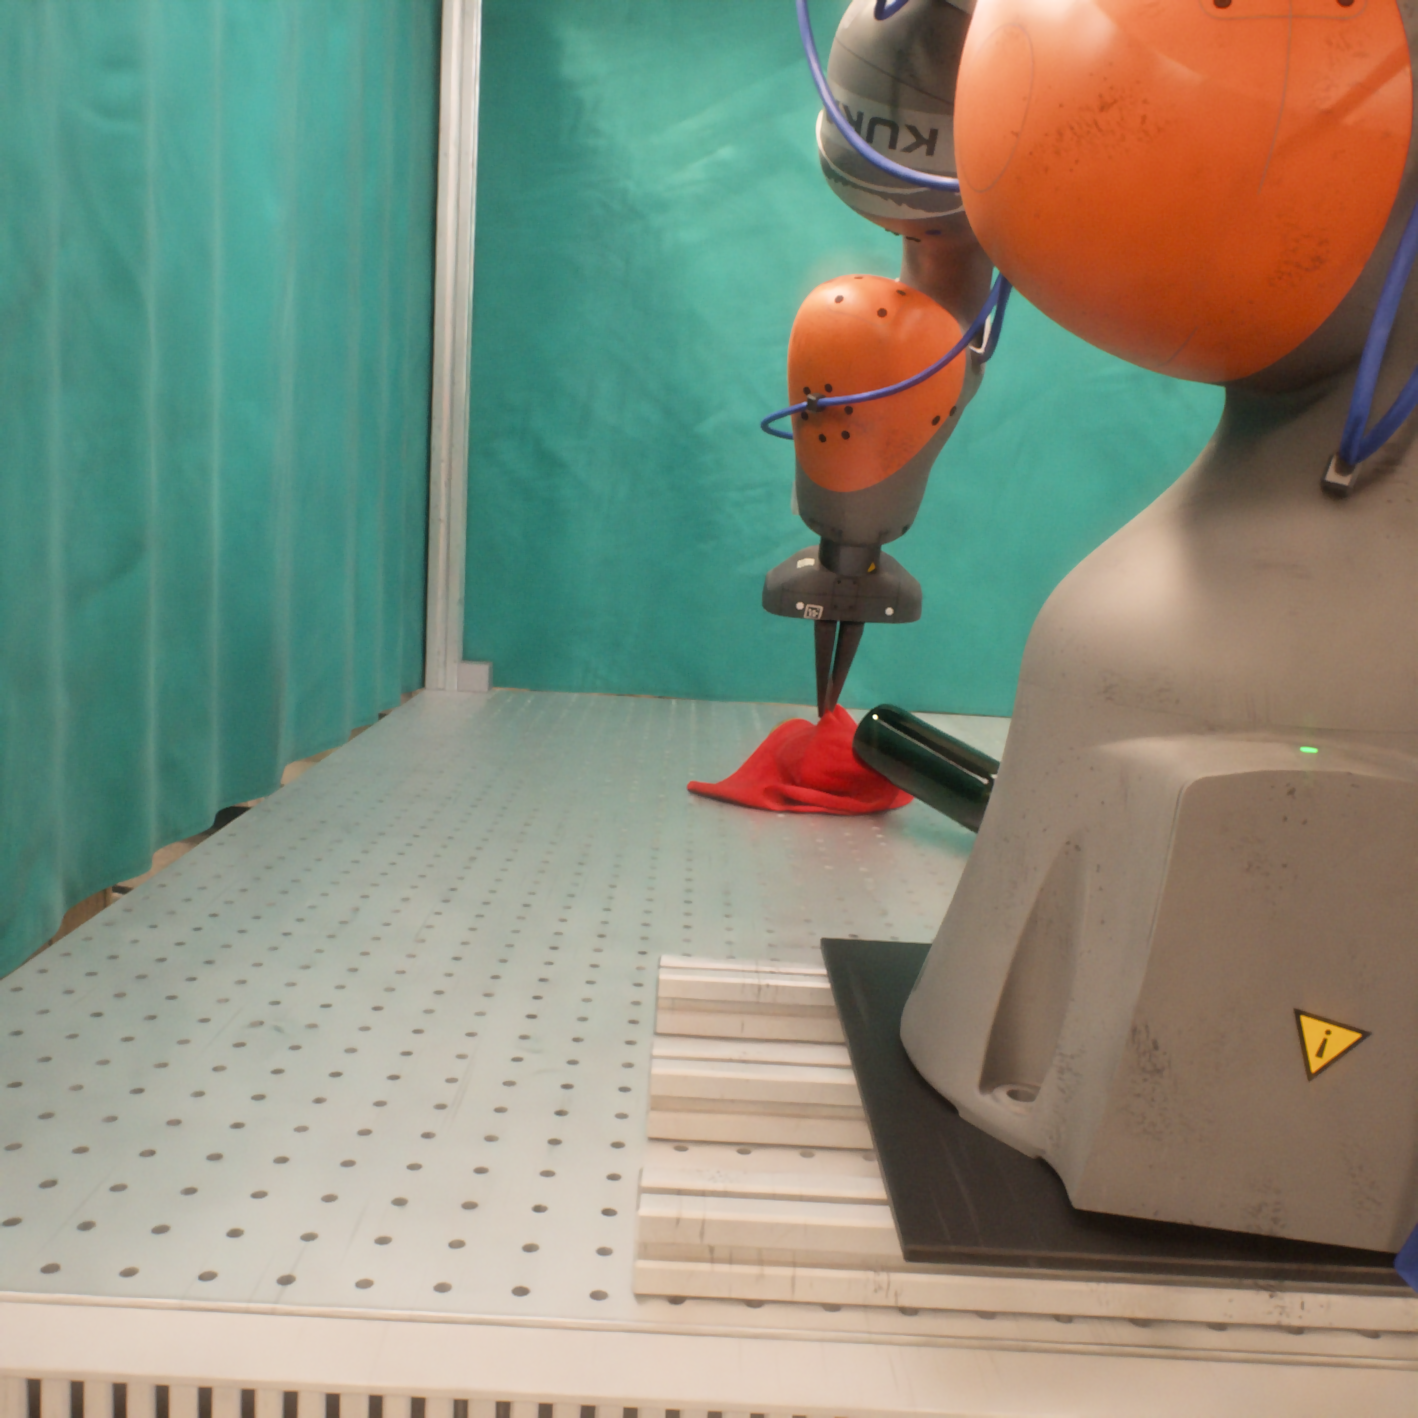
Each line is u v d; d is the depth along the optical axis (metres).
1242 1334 0.424
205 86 0.869
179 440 0.875
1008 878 0.498
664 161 1.611
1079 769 0.474
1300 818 0.389
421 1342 0.401
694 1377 0.392
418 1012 0.643
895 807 1.146
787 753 1.198
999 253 0.468
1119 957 0.437
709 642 1.691
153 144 0.804
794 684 1.709
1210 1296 0.426
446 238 1.571
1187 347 0.456
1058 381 1.654
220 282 0.942
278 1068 0.573
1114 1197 0.415
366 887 0.836
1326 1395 0.401
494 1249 0.447
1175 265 0.424
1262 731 0.437
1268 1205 0.407
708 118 1.601
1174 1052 0.405
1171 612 0.457
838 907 0.852
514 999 0.667
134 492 0.794
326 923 0.764
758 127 1.604
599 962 0.726
